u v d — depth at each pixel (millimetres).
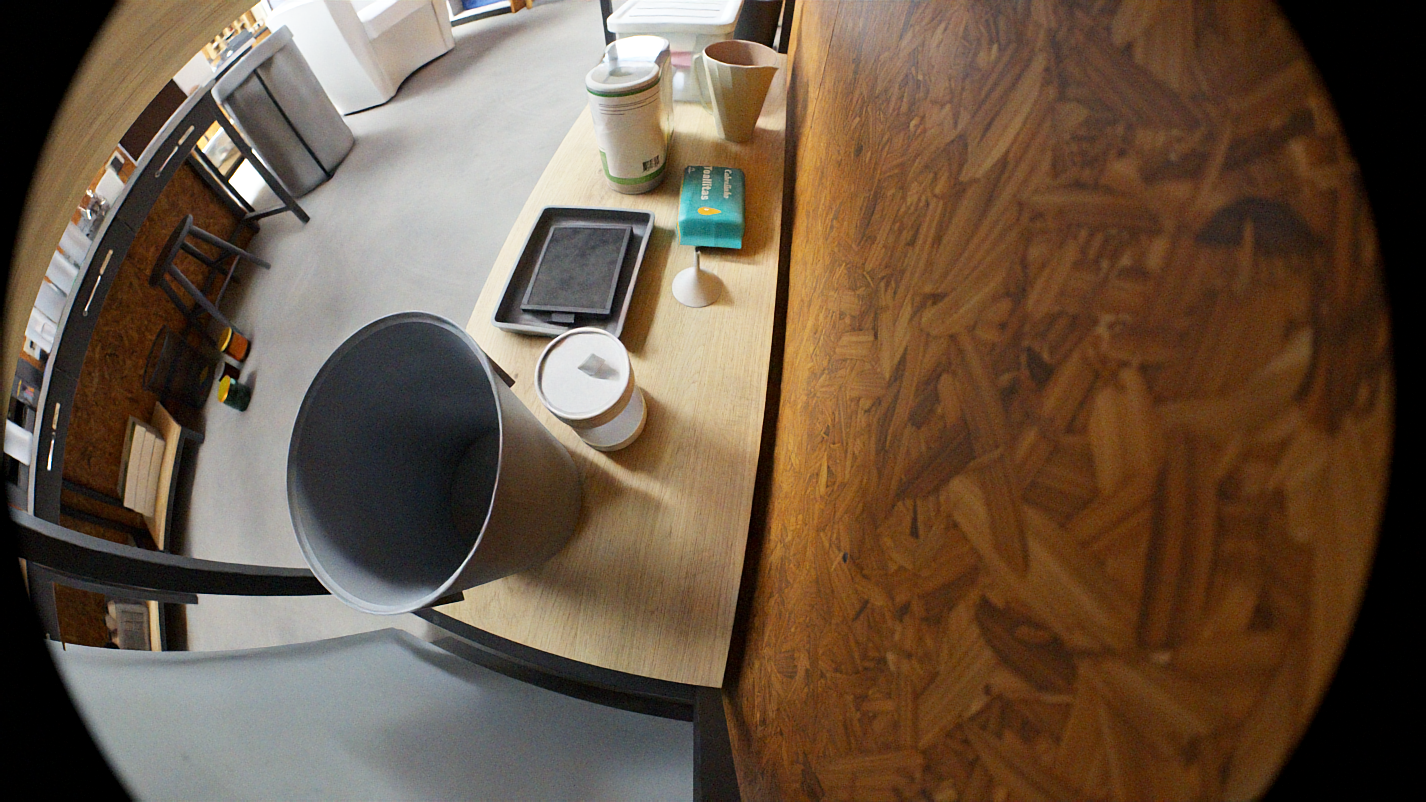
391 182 1011
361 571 243
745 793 237
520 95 1158
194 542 539
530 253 612
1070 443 68
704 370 548
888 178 211
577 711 437
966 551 102
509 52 1349
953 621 97
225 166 777
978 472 106
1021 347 92
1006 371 99
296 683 204
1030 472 82
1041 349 83
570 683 547
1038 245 84
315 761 124
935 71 136
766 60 593
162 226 463
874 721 117
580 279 574
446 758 232
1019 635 67
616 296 586
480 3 1575
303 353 781
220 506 603
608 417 390
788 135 898
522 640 418
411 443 397
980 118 106
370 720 228
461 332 271
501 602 435
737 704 387
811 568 262
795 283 551
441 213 933
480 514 471
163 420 543
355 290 848
